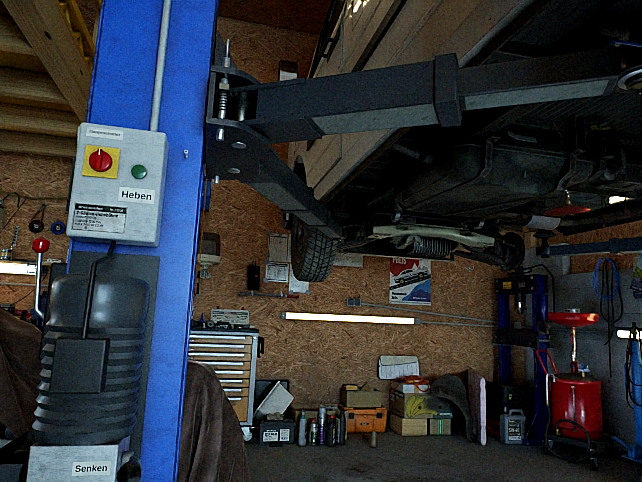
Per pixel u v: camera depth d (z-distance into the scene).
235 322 4.491
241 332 4.084
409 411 4.564
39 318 3.592
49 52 2.467
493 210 2.287
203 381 2.576
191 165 1.096
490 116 1.677
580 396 3.993
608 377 4.286
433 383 4.743
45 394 0.809
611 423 4.215
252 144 1.164
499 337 5.149
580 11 1.240
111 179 0.960
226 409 2.673
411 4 1.402
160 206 1.009
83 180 0.947
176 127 1.101
